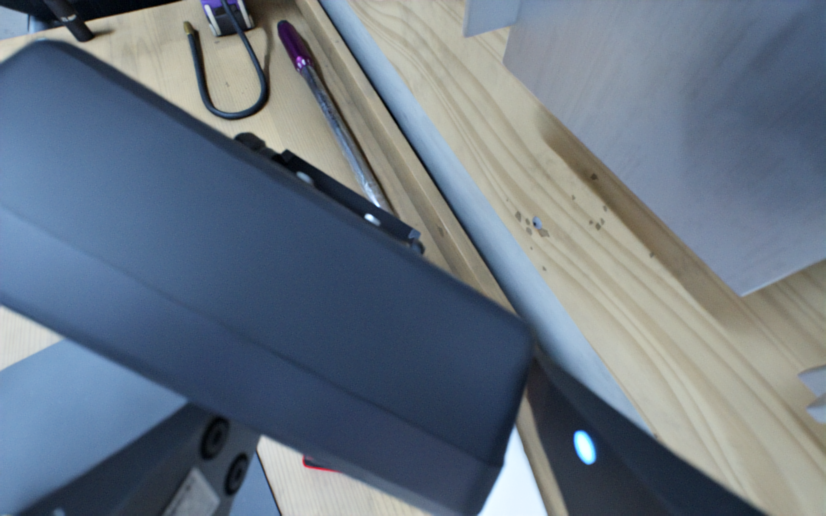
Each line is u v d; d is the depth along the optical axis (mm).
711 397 172
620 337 216
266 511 315
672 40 100
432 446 70
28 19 1692
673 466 56
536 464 336
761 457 159
